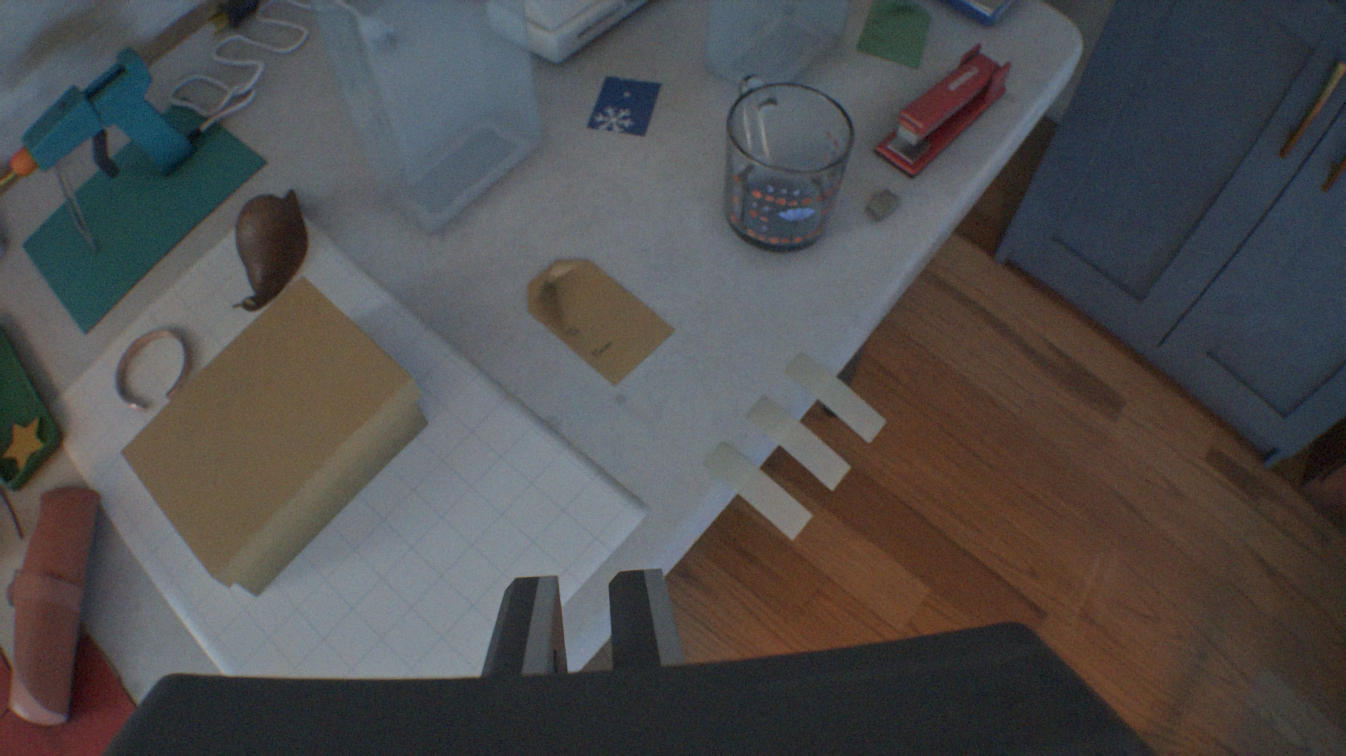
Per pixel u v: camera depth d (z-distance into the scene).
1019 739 0.063
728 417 0.530
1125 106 1.056
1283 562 1.212
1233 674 1.128
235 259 0.589
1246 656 1.140
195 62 0.700
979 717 0.067
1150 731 1.097
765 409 0.533
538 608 0.127
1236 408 1.248
